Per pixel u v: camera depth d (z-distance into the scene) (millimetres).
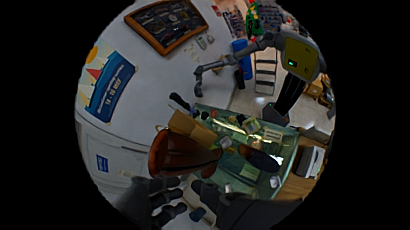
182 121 563
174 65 572
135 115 432
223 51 1047
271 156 274
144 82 430
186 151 165
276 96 1106
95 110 150
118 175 303
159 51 400
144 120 499
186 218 530
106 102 224
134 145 434
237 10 1644
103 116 214
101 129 200
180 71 639
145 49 333
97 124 169
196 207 851
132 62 303
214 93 1143
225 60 527
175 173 144
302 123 607
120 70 254
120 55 206
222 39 938
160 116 610
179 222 383
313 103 473
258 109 1257
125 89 329
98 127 176
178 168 138
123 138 362
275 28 1414
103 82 170
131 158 478
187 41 559
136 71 354
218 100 1281
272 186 177
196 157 198
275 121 803
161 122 629
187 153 168
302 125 598
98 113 175
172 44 427
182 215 580
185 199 1054
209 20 601
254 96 1412
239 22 2445
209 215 644
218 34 831
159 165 175
